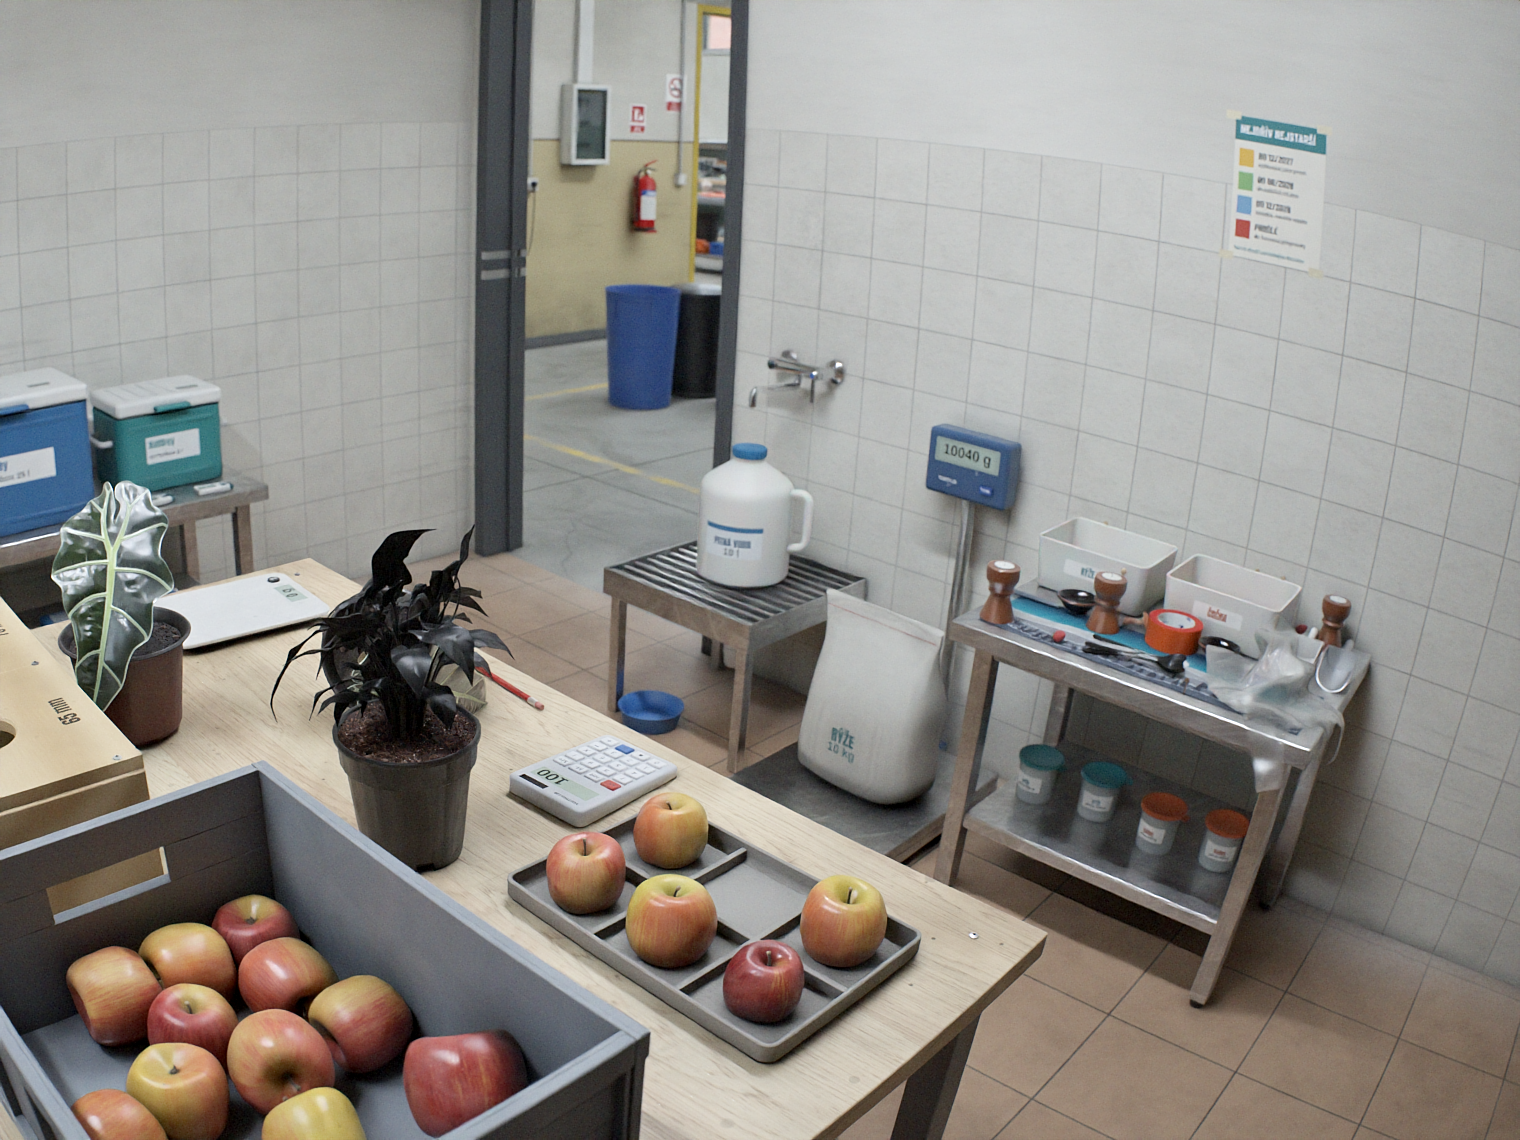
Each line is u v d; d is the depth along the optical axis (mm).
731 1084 797
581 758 1214
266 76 3298
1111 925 2265
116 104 3006
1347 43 1821
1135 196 2289
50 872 760
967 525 2722
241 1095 702
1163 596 2341
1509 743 1835
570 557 4283
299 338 3645
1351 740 2136
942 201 2653
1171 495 2385
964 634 2213
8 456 2651
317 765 1212
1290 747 1737
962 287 2671
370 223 3701
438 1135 654
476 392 4094
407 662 947
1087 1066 1867
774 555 2955
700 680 3382
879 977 892
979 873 2477
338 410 3817
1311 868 2241
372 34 3493
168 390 3062
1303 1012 1914
